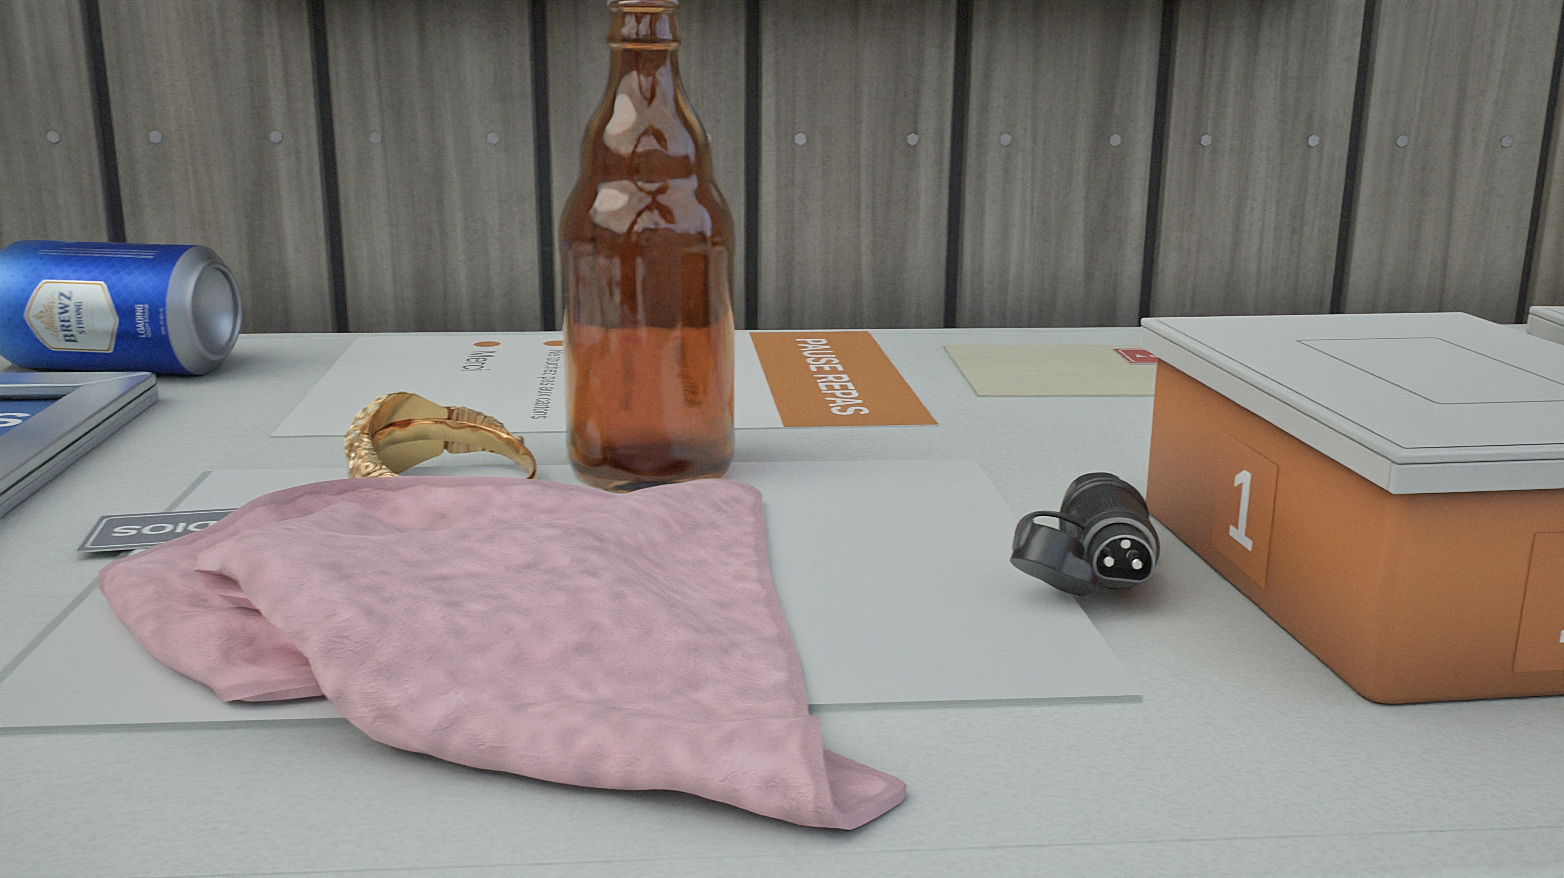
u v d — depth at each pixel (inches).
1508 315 36.98
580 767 13.35
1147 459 24.27
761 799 12.83
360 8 32.71
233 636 15.38
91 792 13.52
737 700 14.80
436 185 33.92
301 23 32.69
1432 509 14.85
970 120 34.51
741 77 33.80
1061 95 34.52
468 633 14.56
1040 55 34.22
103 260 28.29
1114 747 14.55
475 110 33.52
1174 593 18.53
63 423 23.69
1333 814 13.35
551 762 13.40
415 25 32.90
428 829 12.96
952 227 35.40
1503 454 14.60
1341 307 36.71
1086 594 17.87
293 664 15.56
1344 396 16.63
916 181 34.81
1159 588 18.69
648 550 18.12
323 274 34.28
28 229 33.45
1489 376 17.66
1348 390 16.91
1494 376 17.66
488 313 34.85
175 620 15.63
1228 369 18.25
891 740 14.65
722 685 15.07
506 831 12.94
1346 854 12.71
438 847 12.68
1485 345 19.40
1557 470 14.74
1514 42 35.05
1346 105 35.14
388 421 22.06
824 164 34.52
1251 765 14.22
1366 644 15.45
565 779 13.43
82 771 13.90
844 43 33.78
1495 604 15.26
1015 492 22.48
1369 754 14.46
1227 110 34.94
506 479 20.67
